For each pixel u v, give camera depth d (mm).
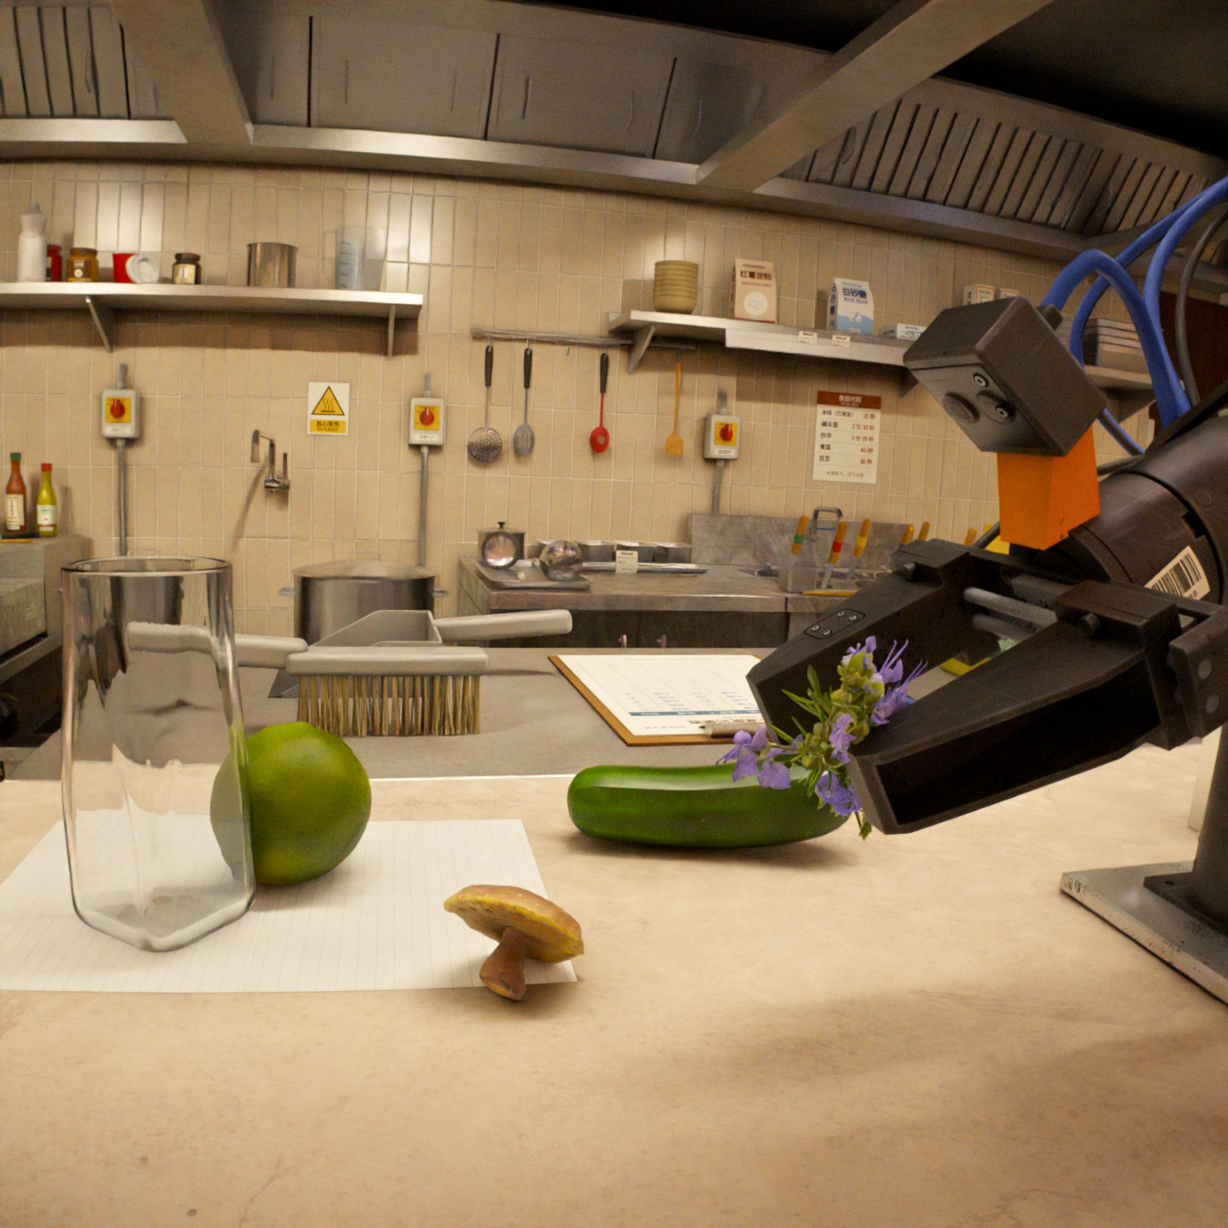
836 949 397
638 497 3075
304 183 2670
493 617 885
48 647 2348
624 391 3005
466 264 2824
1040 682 227
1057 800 599
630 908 431
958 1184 251
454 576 2981
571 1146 267
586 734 717
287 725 428
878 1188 251
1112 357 3163
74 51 2220
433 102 2537
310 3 2253
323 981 351
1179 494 266
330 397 2795
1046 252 3192
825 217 3037
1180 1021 334
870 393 3201
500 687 855
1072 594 247
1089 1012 344
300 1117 271
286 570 2856
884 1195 248
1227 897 386
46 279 2404
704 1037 329
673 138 2713
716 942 401
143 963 350
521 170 2705
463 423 2906
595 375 2975
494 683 869
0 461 2598
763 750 220
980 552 319
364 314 2737
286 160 2609
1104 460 3477
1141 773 662
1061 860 498
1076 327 449
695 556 3069
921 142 2815
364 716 678
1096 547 262
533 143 2663
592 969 374
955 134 2805
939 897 450
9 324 2537
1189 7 2174
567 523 3036
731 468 3133
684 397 3053
